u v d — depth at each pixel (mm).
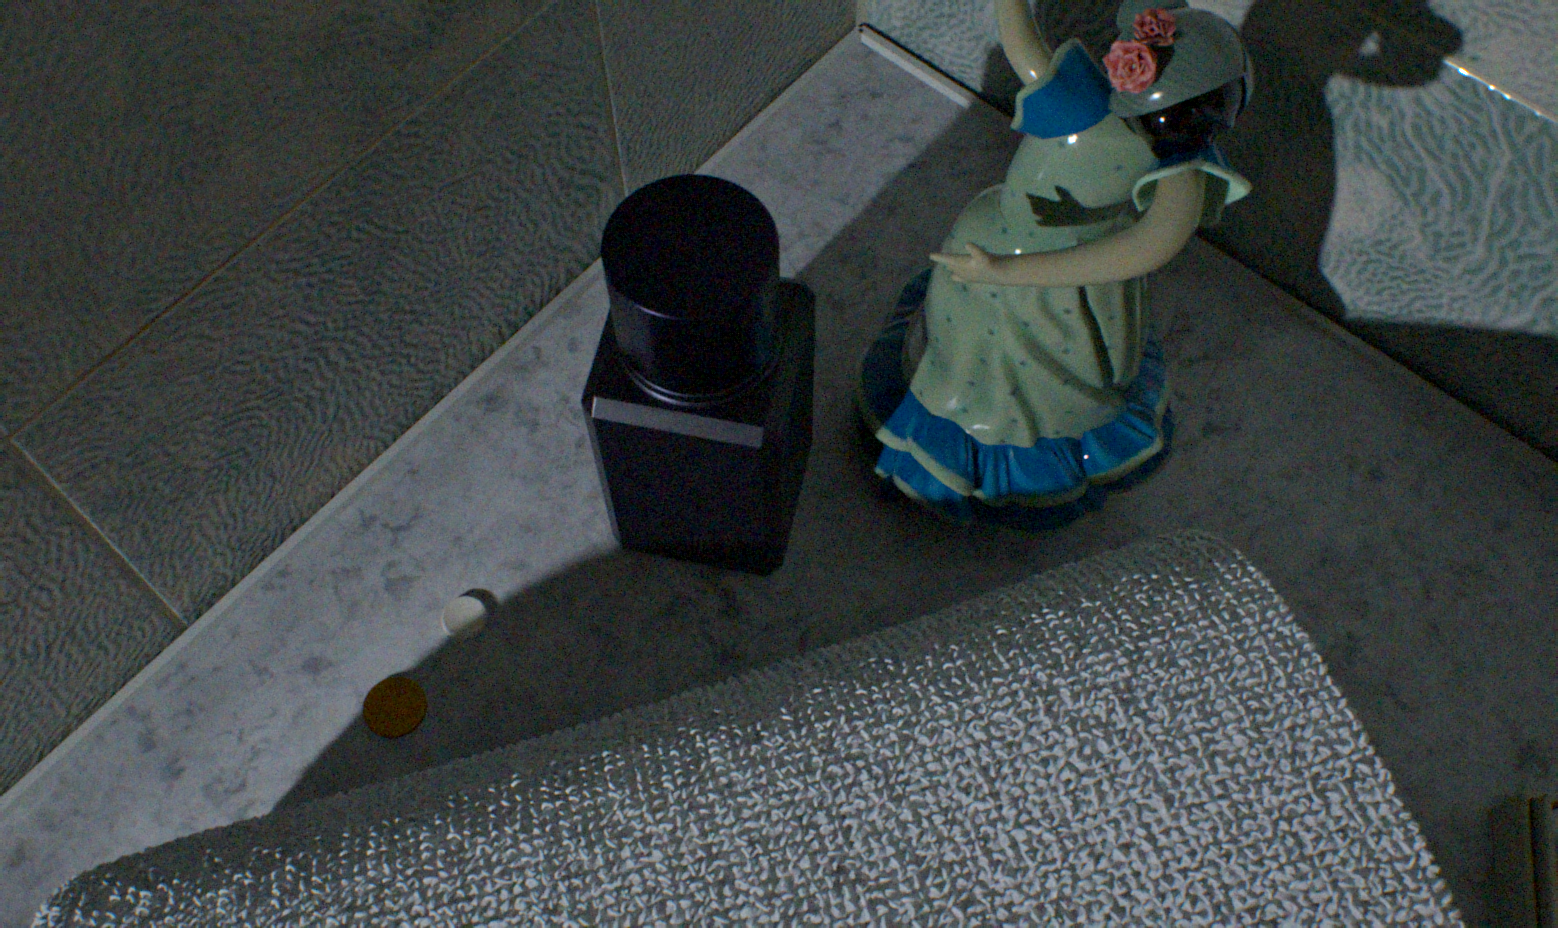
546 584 515
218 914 368
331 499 527
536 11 457
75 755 488
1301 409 545
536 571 517
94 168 361
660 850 365
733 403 433
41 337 380
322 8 388
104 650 480
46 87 337
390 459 533
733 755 382
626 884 361
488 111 468
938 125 602
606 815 374
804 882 359
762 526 477
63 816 480
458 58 441
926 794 369
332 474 521
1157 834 356
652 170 567
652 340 404
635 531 500
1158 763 364
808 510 527
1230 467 535
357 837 383
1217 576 403
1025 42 387
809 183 589
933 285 459
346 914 361
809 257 574
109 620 473
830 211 583
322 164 423
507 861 368
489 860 368
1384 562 519
